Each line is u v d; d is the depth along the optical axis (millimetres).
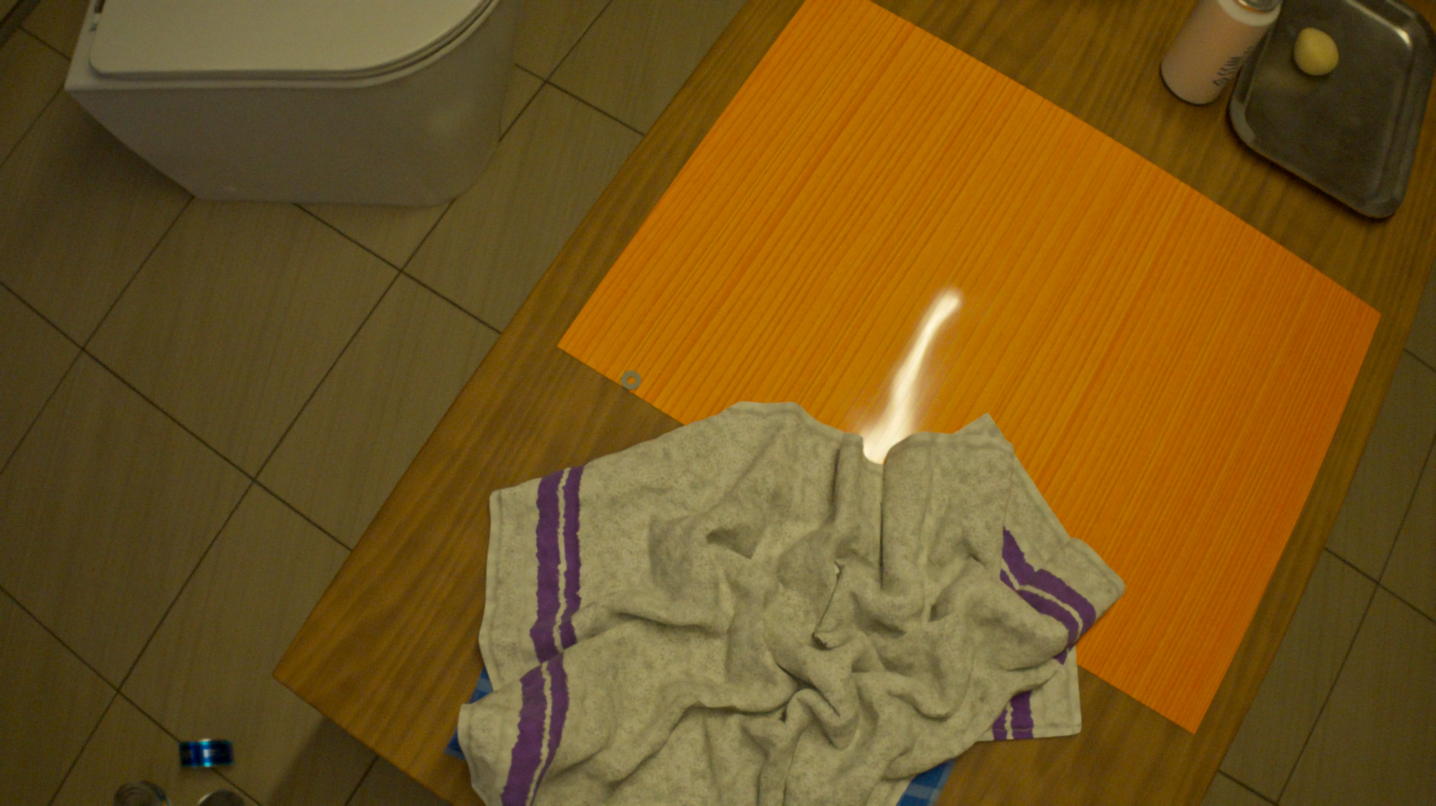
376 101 1504
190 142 1646
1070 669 957
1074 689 953
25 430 1854
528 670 948
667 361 1025
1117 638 968
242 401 1876
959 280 1049
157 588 1791
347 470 1850
